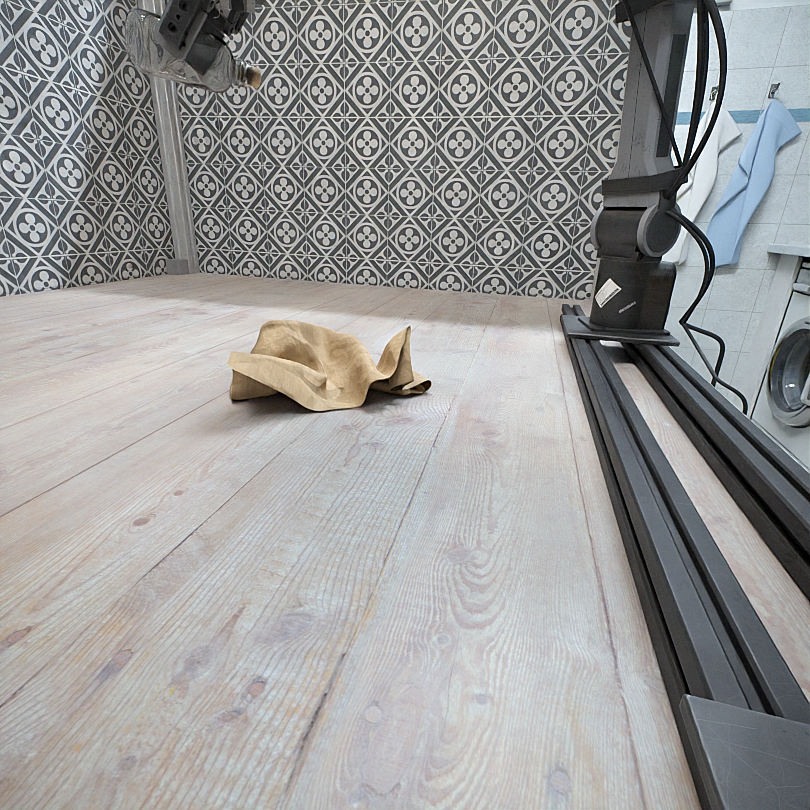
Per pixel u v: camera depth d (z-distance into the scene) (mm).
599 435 372
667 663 184
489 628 208
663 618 202
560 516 289
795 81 2065
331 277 1222
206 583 227
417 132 1063
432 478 325
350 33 1031
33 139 888
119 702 173
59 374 493
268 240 1228
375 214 1144
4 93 836
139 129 1111
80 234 996
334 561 244
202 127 1171
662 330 611
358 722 168
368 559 247
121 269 1104
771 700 151
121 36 1043
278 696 176
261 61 1090
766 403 2265
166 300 900
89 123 991
